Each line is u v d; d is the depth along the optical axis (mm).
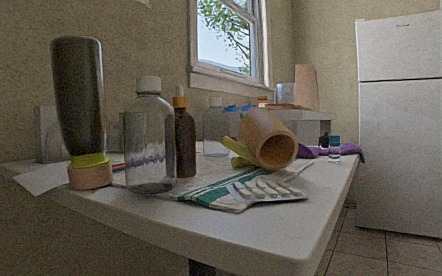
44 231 623
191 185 319
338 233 1697
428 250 1353
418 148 1461
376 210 1620
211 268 603
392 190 1559
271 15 1999
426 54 1400
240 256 167
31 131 599
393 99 1529
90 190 309
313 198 263
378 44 1552
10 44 548
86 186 308
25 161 548
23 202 581
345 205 2260
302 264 145
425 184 1445
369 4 2084
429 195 1434
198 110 1199
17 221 568
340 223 1866
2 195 542
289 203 251
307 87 1395
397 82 1508
